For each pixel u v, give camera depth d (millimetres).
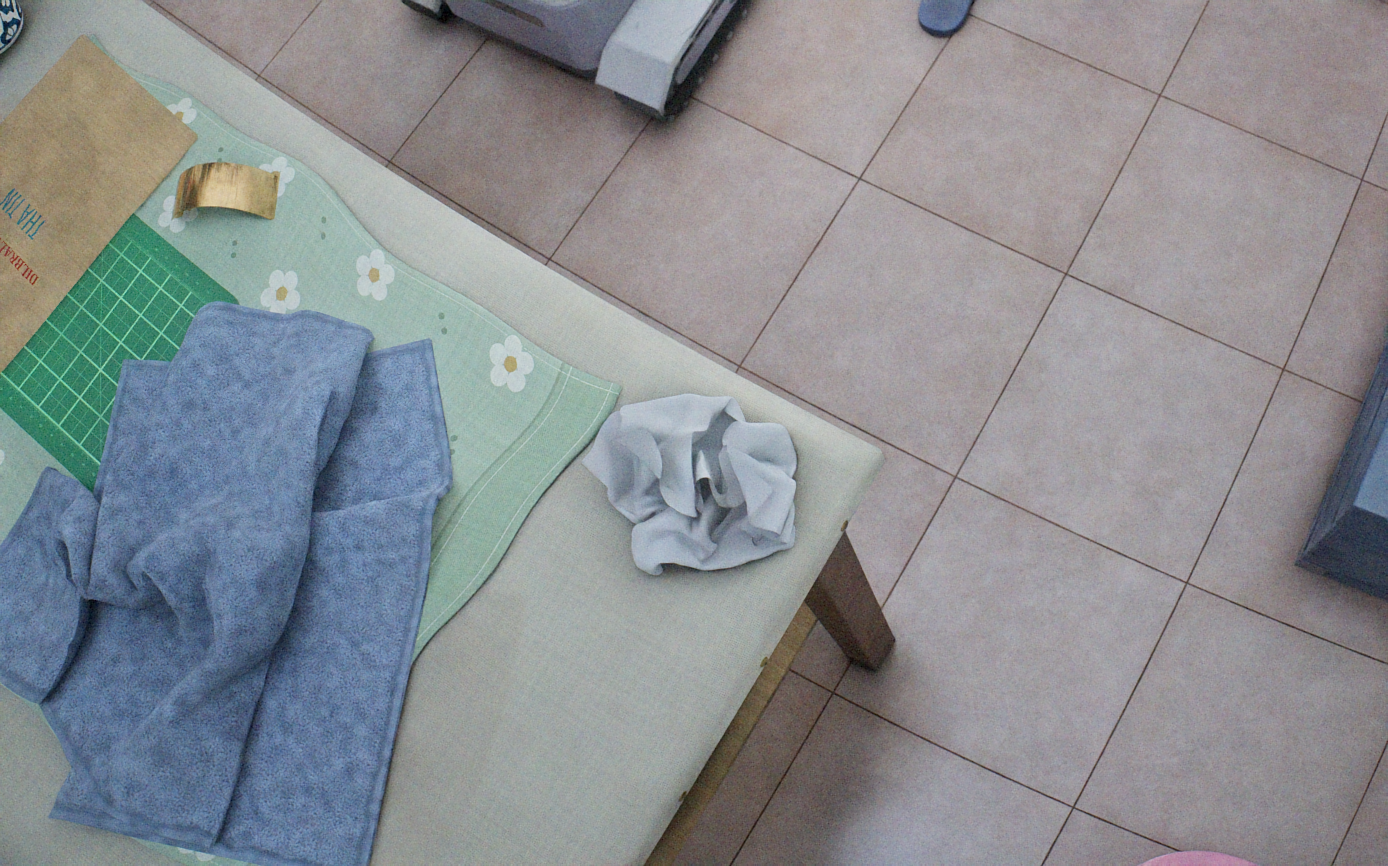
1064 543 1498
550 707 668
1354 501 1227
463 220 857
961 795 1314
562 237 1708
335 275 820
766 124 1822
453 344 798
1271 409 1602
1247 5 1963
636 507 741
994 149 1811
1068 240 1734
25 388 744
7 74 899
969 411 1594
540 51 1770
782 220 1738
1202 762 1341
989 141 1818
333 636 673
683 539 717
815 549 741
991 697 1385
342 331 783
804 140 1810
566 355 802
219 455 711
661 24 1753
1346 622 1440
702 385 797
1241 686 1396
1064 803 1312
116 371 759
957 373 1622
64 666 633
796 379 1609
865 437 1569
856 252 1715
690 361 807
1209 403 1606
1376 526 1242
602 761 652
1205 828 1293
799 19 1926
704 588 720
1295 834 1287
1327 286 1702
